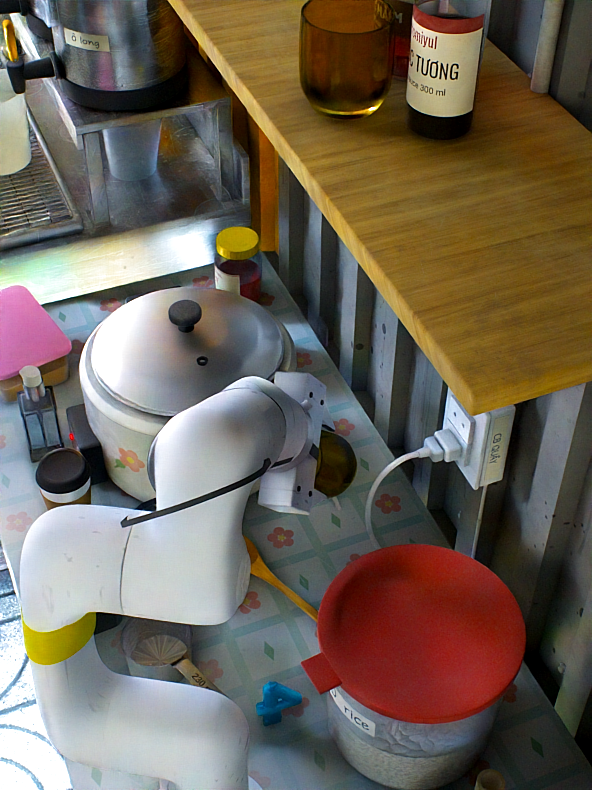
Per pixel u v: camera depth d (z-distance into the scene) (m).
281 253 1.892
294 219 1.810
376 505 1.509
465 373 0.757
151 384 1.367
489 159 0.941
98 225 1.843
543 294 0.817
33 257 1.810
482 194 0.904
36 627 0.888
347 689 1.120
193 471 0.838
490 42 1.085
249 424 0.884
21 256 1.800
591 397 1.113
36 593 0.867
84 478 1.404
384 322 1.545
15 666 2.245
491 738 1.271
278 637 1.361
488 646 1.157
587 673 1.258
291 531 1.476
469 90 0.927
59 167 1.975
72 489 1.394
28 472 1.541
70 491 1.394
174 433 0.852
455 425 1.303
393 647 1.154
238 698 1.302
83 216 1.874
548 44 0.986
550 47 0.988
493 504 1.401
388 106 0.998
